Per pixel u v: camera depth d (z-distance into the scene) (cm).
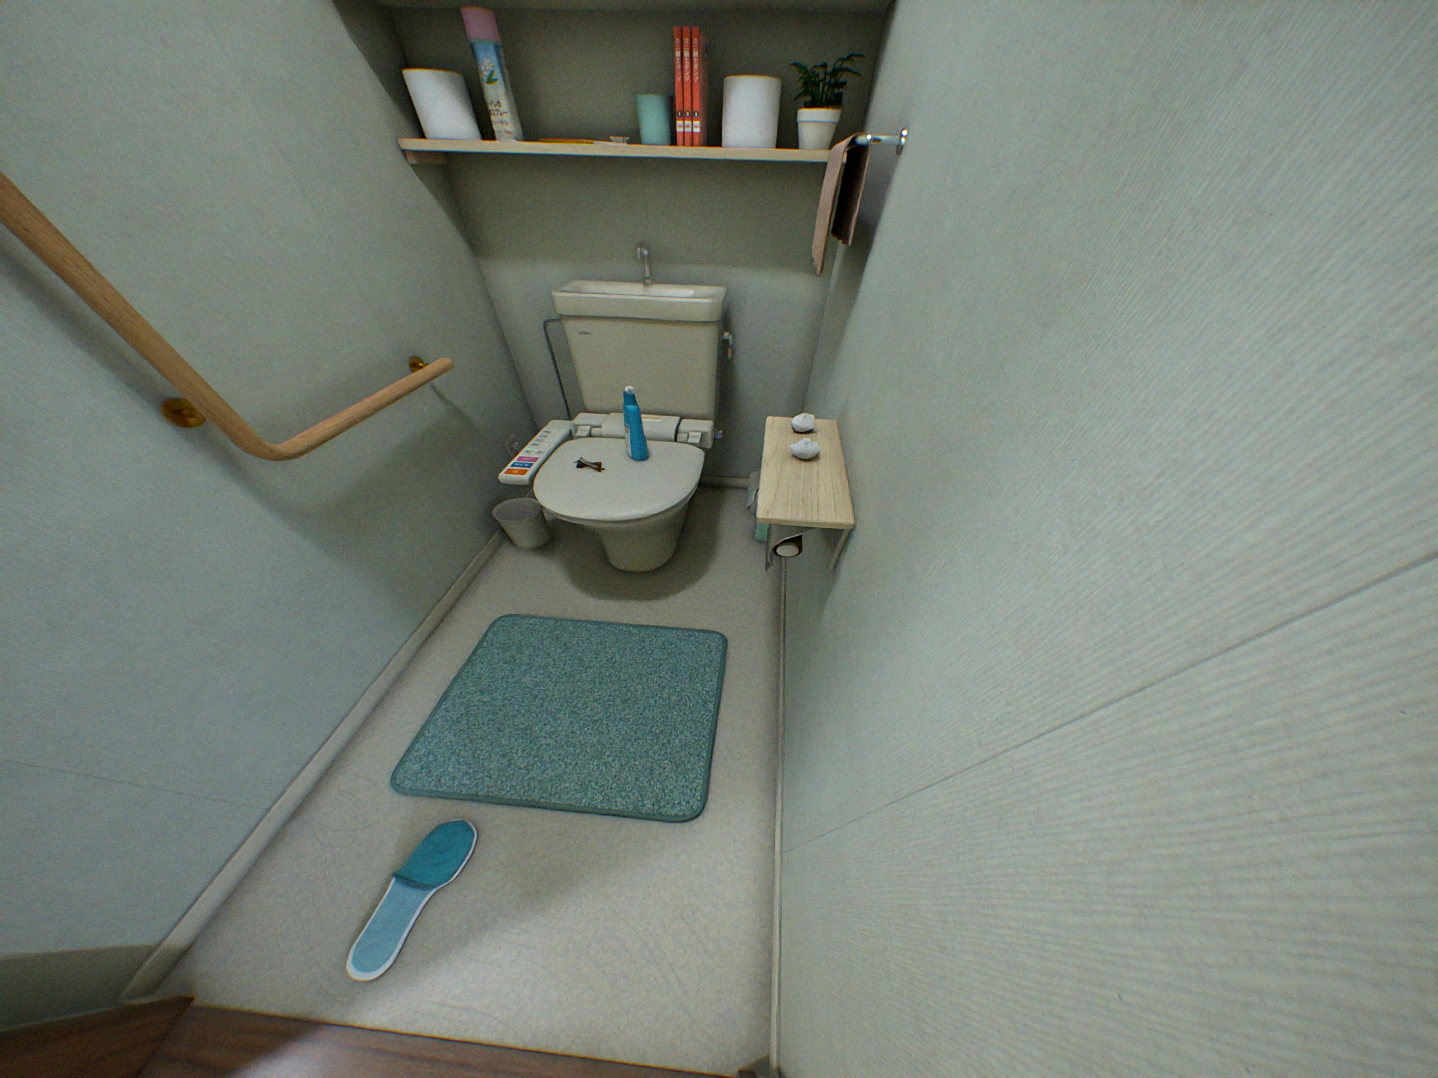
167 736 66.8
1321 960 9.7
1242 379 12.8
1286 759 10.7
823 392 102.2
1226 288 13.6
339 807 88.7
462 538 130.5
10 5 46.1
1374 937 9.0
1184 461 14.2
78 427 54.3
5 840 52.6
